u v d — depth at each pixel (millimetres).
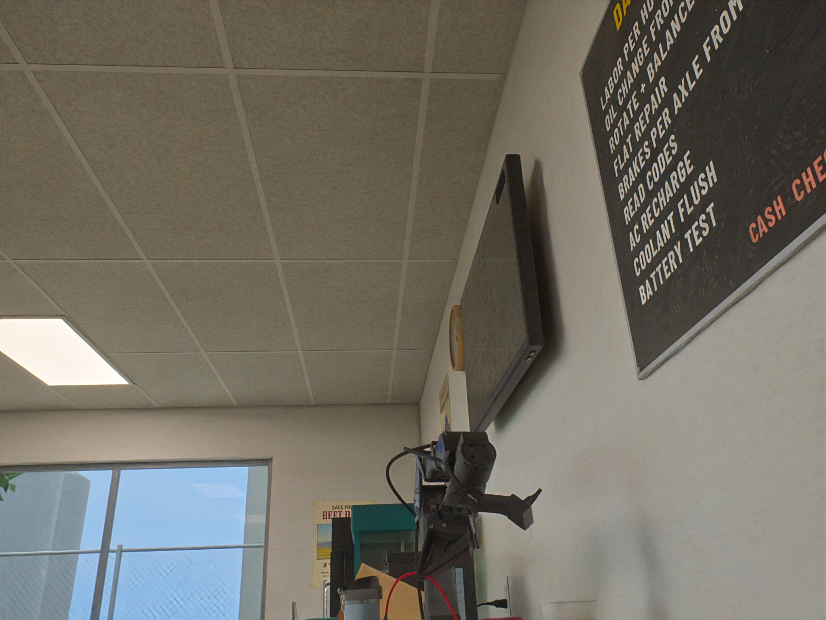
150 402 5030
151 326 3725
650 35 1016
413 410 5290
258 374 4542
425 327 3897
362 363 4422
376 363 4433
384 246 3007
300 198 2632
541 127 1663
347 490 4991
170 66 1975
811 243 667
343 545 3052
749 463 777
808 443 674
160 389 4754
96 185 2496
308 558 4770
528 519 1061
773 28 713
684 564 936
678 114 928
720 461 840
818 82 644
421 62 2001
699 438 892
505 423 2107
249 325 3767
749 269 760
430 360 4422
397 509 2480
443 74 2045
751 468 773
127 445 5019
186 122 2202
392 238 2945
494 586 2302
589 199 1317
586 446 1344
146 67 1971
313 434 5153
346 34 1892
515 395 1966
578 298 1388
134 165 2399
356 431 5186
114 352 4063
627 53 1104
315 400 5153
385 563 3032
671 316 953
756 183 746
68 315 3547
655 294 1004
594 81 1260
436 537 1050
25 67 1953
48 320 3569
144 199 2596
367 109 2179
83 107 2118
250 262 3094
